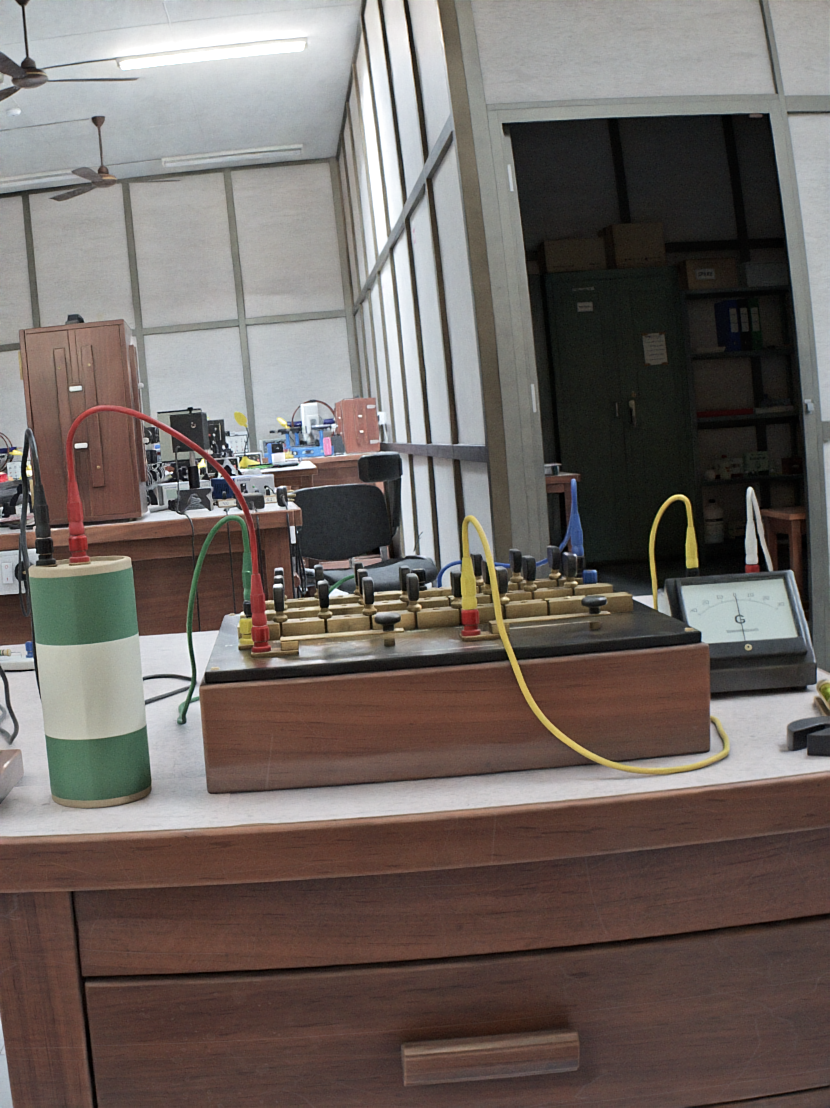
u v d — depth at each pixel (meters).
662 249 7.514
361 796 0.755
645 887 0.717
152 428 4.065
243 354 11.410
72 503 0.800
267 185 11.262
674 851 0.713
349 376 11.319
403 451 7.583
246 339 11.393
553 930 0.727
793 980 0.704
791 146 4.060
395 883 0.738
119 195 11.457
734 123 7.755
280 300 11.343
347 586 4.807
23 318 11.685
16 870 0.738
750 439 7.944
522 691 0.754
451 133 4.363
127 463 2.590
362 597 0.940
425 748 0.772
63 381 2.577
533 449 4.303
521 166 8.005
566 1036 0.707
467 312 4.641
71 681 0.782
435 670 0.768
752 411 7.541
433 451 6.006
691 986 0.714
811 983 0.702
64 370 2.575
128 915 0.763
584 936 0.725
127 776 0.790
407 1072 0.717
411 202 5.811
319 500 5.282
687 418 7.513
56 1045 0.772
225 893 0.753
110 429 2.587
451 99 4.228
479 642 0.795
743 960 0.708
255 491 2.864
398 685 0.771
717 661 0.889
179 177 11.366
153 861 0.726
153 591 2.637
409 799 0.737
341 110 9.459
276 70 8.272
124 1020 0.766
